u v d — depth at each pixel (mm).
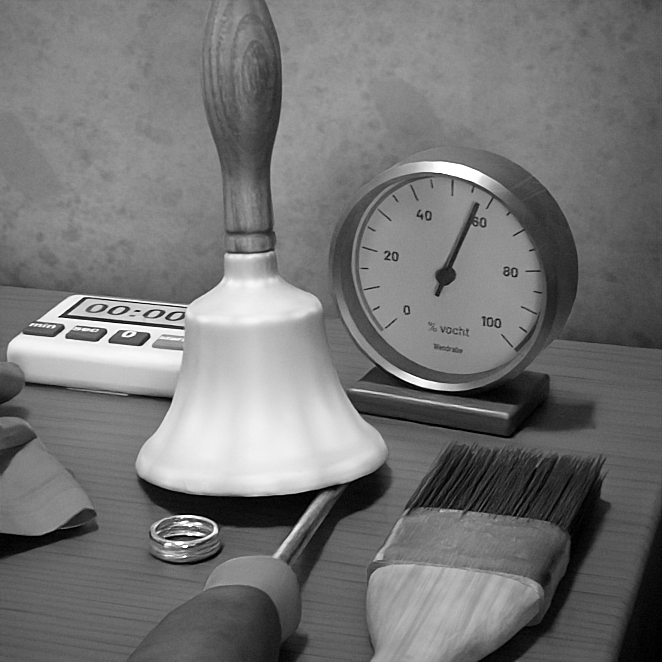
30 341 724
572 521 586
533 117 775
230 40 610
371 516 621
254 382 618
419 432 687
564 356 760
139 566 587
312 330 627
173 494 636
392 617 528
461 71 778
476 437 683
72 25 817
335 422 628
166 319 745
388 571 554
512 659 534
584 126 771
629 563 590
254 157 621
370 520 618
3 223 855
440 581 545
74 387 724
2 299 822
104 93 823
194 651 473
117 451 669
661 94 759
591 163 775
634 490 641
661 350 767
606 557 594
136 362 711
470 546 563
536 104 773
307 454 616
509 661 533
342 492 625
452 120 785
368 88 790
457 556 556
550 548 564
